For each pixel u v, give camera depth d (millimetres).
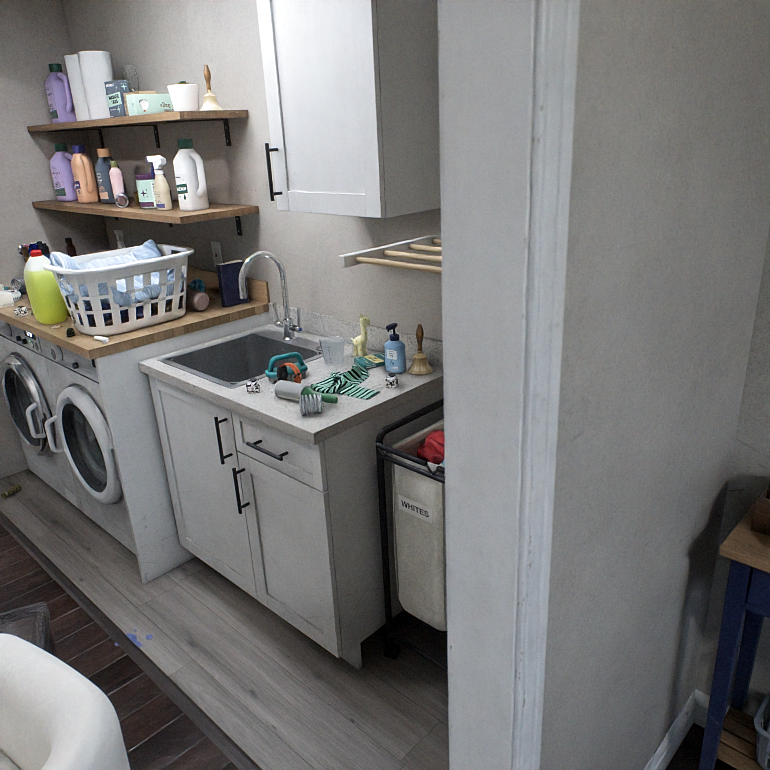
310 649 2306
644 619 1425
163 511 2677
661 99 941
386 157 1777
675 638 1648
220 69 2609
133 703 2122
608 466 1095
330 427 1845
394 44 1710
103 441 2578
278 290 2771
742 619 1480
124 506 2752
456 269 850
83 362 2578
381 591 2207
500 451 889
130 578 2727
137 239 3497
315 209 1989
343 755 1910
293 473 1982
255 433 2082
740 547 1423
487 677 1045
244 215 2782
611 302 967
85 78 2935
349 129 1811
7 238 3368
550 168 752
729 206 1243
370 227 2297
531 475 881
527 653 991
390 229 2235
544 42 692
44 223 3479
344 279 2467
